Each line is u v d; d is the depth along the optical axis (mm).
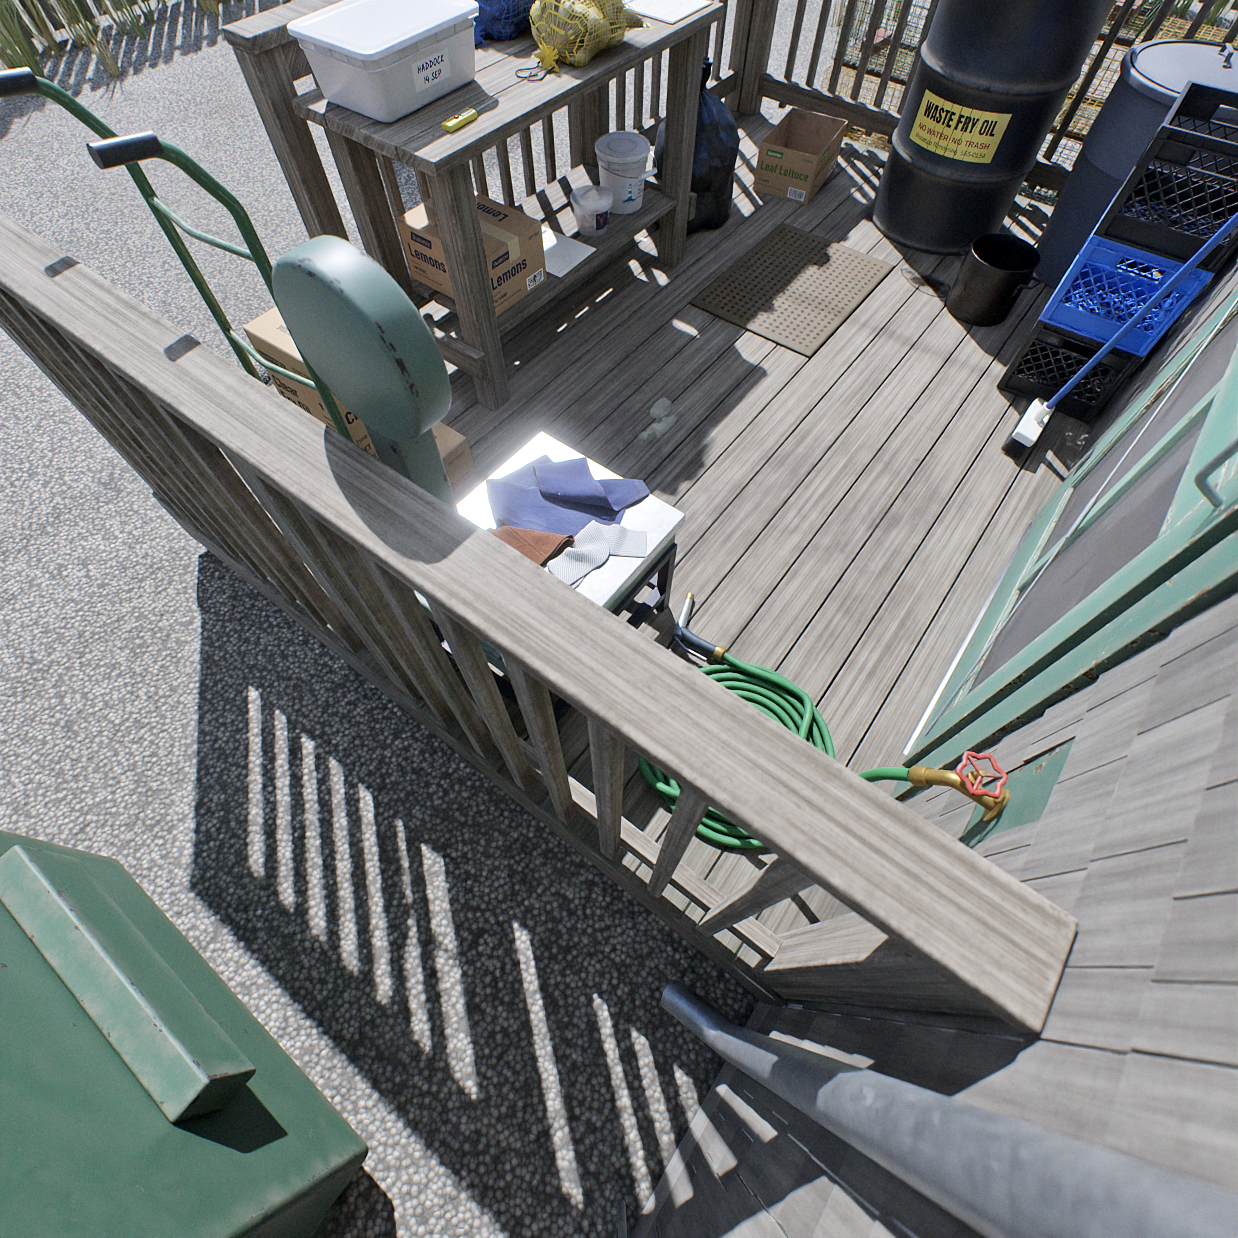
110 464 2519
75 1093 882
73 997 1052
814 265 2716
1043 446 2197
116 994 1051
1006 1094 538
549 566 1421
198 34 4647
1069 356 2418
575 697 690
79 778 1889
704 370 2386
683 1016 1482
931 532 2004
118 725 1973
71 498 2430
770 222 2897
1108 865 604
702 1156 1252
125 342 981
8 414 2656
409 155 1558
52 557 2291
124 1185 813
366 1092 1515
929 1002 712
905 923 578
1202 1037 403
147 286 3109
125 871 1623
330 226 1992
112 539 2334
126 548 2314
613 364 2397
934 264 2740
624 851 1514
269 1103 1217
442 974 1640
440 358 763
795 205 2972
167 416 1001
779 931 1429
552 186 2521
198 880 1749
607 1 1733
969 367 2403
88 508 2406
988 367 2645
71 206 3467
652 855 1340
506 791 1763
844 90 3938
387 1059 1548
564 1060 1550
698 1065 1547
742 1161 1033
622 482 1533
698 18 1991
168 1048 1014
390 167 2112
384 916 1707
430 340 744
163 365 954
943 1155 438
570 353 2427
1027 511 2050
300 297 747
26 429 2613
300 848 1793
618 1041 1570
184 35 4637
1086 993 526
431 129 1607
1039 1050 535
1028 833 803
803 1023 1173
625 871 1491
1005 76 2239
